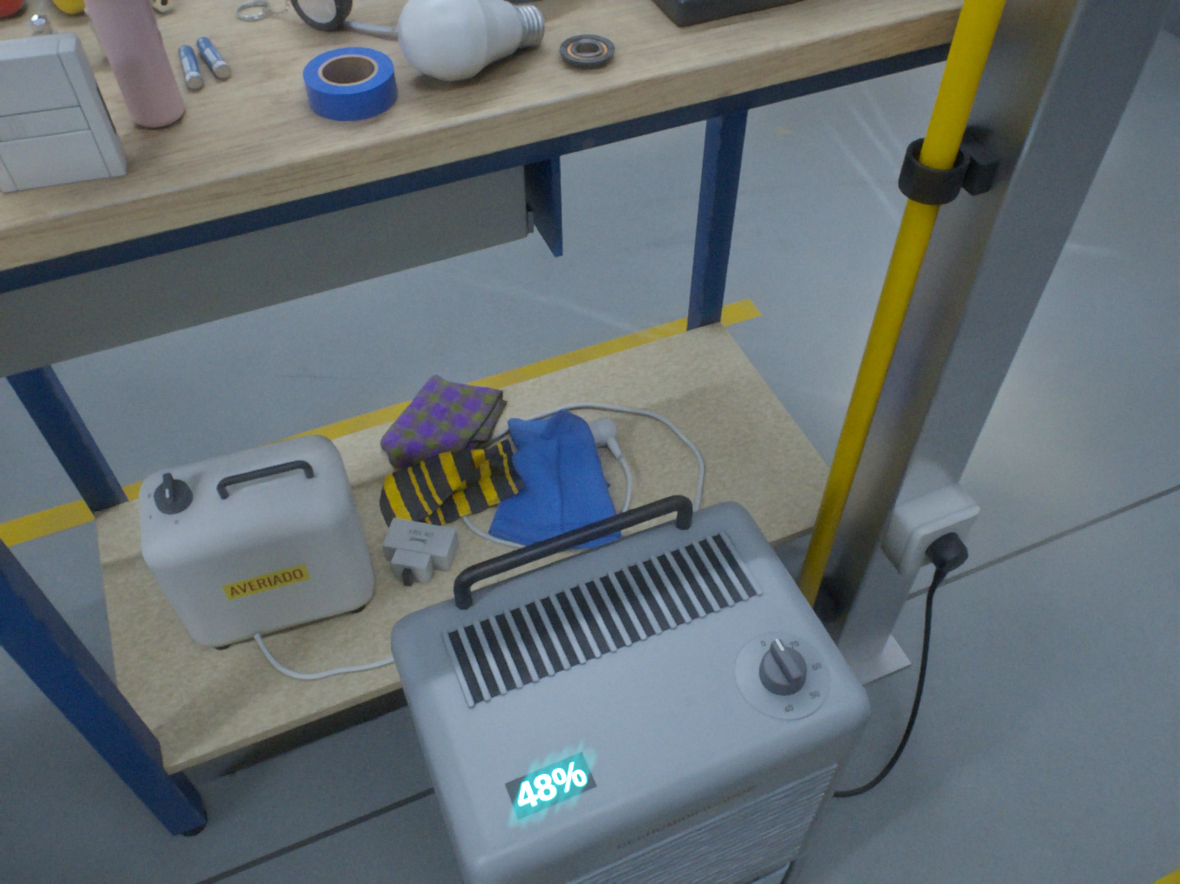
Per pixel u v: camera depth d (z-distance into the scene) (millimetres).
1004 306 885
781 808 832
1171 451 1637
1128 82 736
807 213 2041
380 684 1173
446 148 654
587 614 810
